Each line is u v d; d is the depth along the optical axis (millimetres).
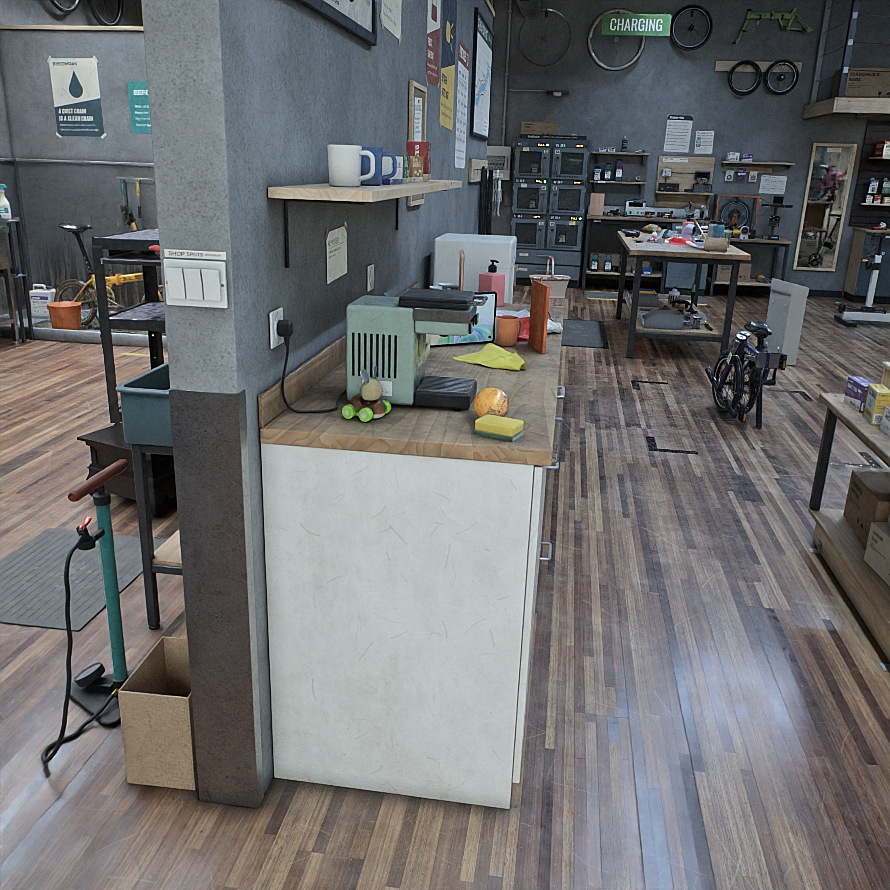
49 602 2787
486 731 1906
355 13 2208
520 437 1744
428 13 3261
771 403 5532
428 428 1782
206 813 1922
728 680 2493
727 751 2187
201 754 1914
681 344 7327
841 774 2117
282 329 1781
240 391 1637
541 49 10145
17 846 1813
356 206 2406
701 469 4258
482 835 1886
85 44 6772
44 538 3246
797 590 3048
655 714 2326
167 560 2588
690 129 10174
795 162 10116
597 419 5049
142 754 1973
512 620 1807
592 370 6272
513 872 1790
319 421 1805
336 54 2096
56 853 1799
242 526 1711
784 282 6554
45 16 7446
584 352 6877
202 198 1514
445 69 3767
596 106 10251
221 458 1670
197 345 1604
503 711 1882
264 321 1738
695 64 9948
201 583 1769
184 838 1850
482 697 1879
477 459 1698
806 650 2665
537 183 10197
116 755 2097
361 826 1900
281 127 1749
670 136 10231
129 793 1974
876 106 8708
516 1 10023
